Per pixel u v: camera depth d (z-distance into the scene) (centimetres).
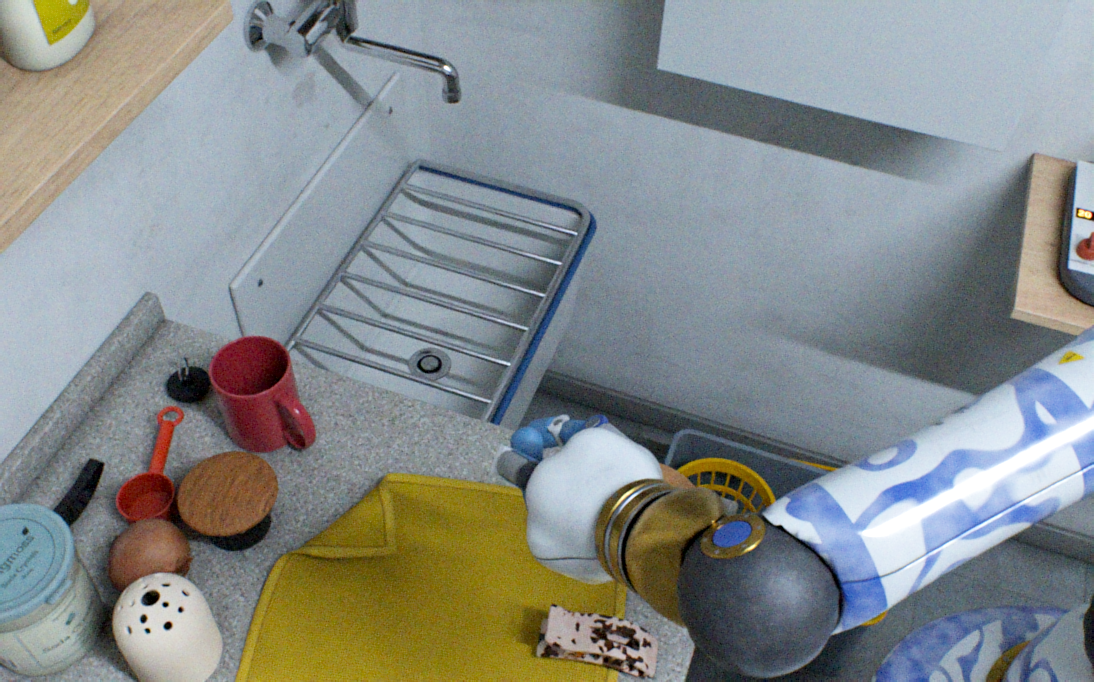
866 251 179.0
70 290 112.8
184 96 122.0
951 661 98.1
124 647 93.7
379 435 118.2
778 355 203.9
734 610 48.0
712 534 50.6
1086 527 208.0
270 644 102.5
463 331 188.5
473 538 110.4
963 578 210.4
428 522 111.4
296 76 144.4
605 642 99.3
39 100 77.4
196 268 134.6
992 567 212.1
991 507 49.2
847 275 184.1
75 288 113.5
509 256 191.8
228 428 115.2
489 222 188.2
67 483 113.3
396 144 179.2
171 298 131.2
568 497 60.1
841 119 162.8
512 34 172.8
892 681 97.4
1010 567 212.2
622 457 61.5
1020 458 49.4
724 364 211.1
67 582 92.9
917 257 176.2
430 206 190.5
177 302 132.7
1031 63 129.0
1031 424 49.8
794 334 198.5
